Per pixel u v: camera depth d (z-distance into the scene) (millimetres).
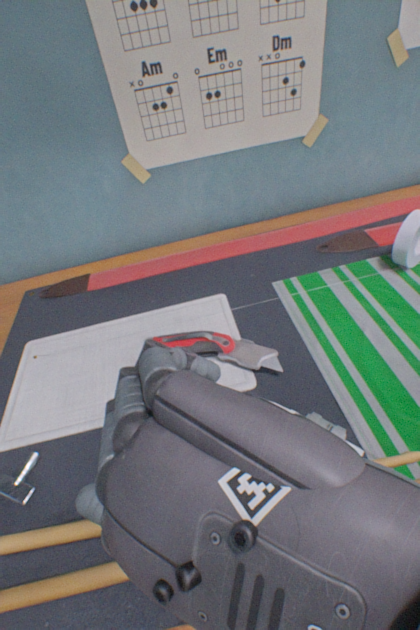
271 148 511
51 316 477
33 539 250
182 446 93
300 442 82
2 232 520
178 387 97
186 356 154
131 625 214
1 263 556
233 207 567
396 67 463
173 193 531
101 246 571
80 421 336
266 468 81
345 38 428
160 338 378
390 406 295
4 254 546
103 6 364
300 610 68
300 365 345
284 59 432
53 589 224
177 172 509
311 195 579
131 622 215
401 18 422
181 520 85
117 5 366
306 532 71
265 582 72
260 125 484
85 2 360
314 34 419
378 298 395
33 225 523
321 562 68
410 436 273
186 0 374
